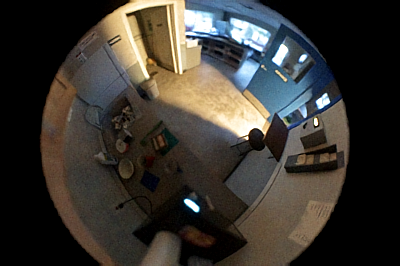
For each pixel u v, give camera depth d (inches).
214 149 60.20
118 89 29.49
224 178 55.48
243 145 61.34
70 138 6.63
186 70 79.91
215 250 7.52
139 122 25.47
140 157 19.84
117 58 22.33
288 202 8.96
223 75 81.17
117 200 13.67
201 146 60.52
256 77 47.69
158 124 24.62
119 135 19.37
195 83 75.45
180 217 9.75
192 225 9.40
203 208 13.86
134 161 22.42
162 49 54.81
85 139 13.30
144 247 7.19
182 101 69.32
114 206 11.22
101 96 23.16
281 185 14.86
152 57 81.90
